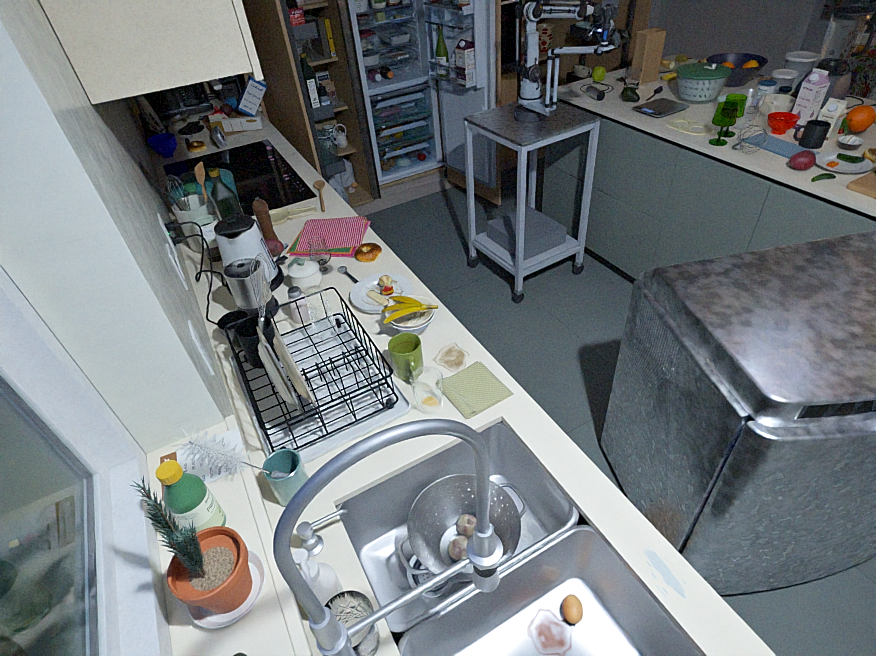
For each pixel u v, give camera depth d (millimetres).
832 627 1640
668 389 1521
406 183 3936
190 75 1135
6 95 617
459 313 2952
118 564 786
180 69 1121
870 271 1419
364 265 1726
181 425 999
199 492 796
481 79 3133
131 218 949
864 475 1264
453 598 928
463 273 3247
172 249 1552
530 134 2437
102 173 836
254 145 2623
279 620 751
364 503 1132
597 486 1050
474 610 967
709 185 2270
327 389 1306
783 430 1165
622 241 2881
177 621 760
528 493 1236
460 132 3567
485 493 575
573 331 2766
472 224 3073
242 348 1311
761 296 1375
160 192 2177
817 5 3831
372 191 3800
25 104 629
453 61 3177
